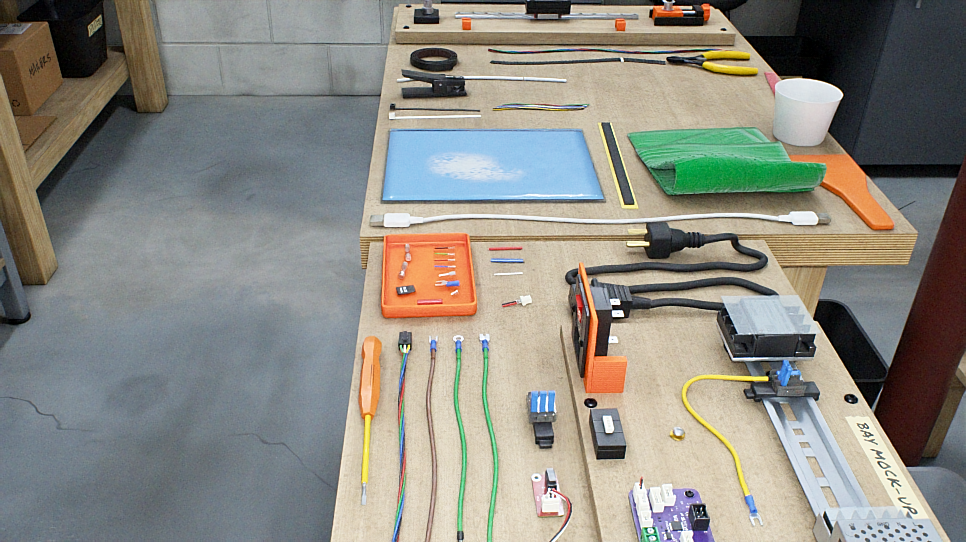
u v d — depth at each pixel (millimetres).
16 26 2659
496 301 705
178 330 2093
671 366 622
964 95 2692
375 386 599
